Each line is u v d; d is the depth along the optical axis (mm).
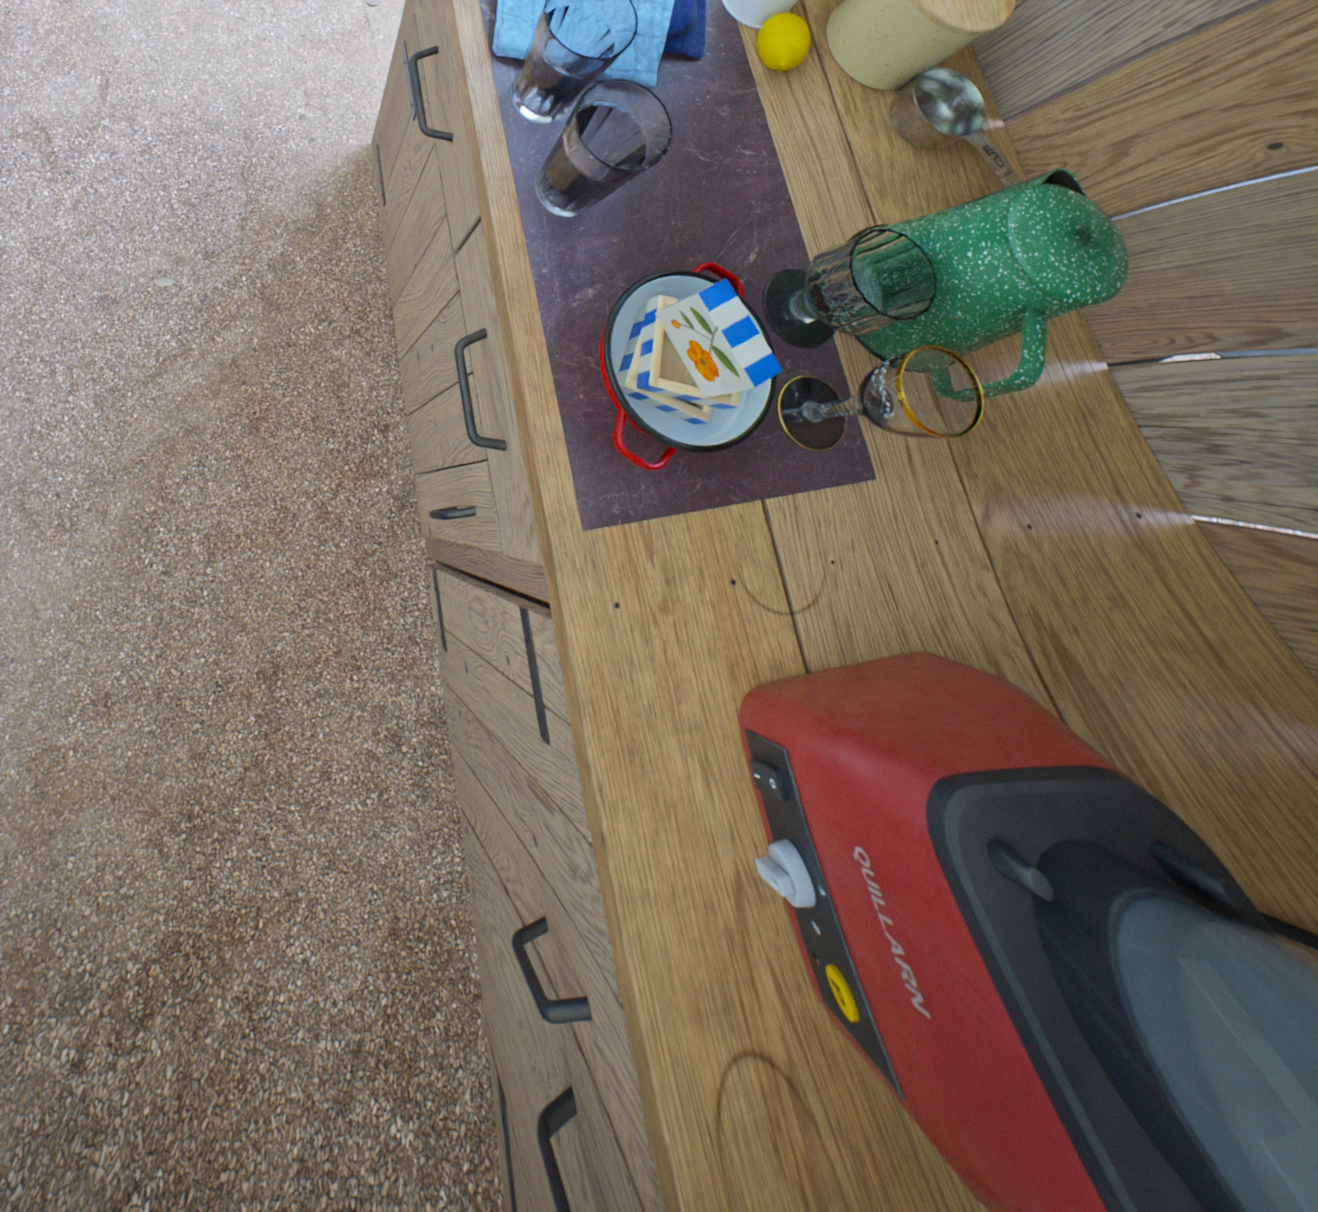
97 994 1295
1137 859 552
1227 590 818
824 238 877
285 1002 1321
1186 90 798
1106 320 880
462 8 902
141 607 1453
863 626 748
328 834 1387
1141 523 826
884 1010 581
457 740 1299
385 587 1527
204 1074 1291
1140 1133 515
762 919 663
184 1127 1280
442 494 1251
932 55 877
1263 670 798
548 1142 823
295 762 1413
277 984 1324
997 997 528
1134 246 848
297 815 1389
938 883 541
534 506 764
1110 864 531
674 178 871
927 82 948
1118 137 852
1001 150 955
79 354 1577
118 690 1407
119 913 1319
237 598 1482
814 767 606
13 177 1670
